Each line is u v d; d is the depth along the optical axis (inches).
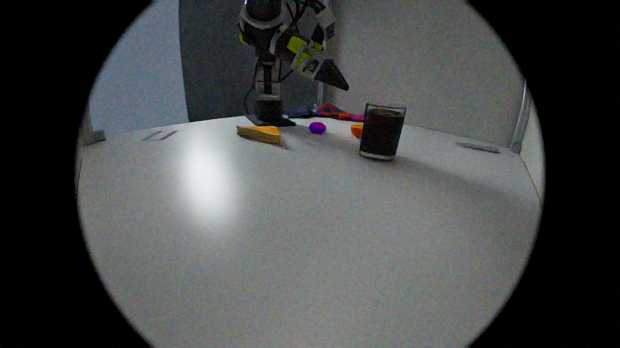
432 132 28.61
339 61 37.88
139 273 5.67
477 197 11.39
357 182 12.44
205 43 93.39
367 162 15.71
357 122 31.69
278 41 13.26
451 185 12.74
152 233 7.37
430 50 27.49
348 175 13.31
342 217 9.13
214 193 10.40
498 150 21.06
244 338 4.44
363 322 4.96
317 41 13.92
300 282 6.03
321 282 6.07
